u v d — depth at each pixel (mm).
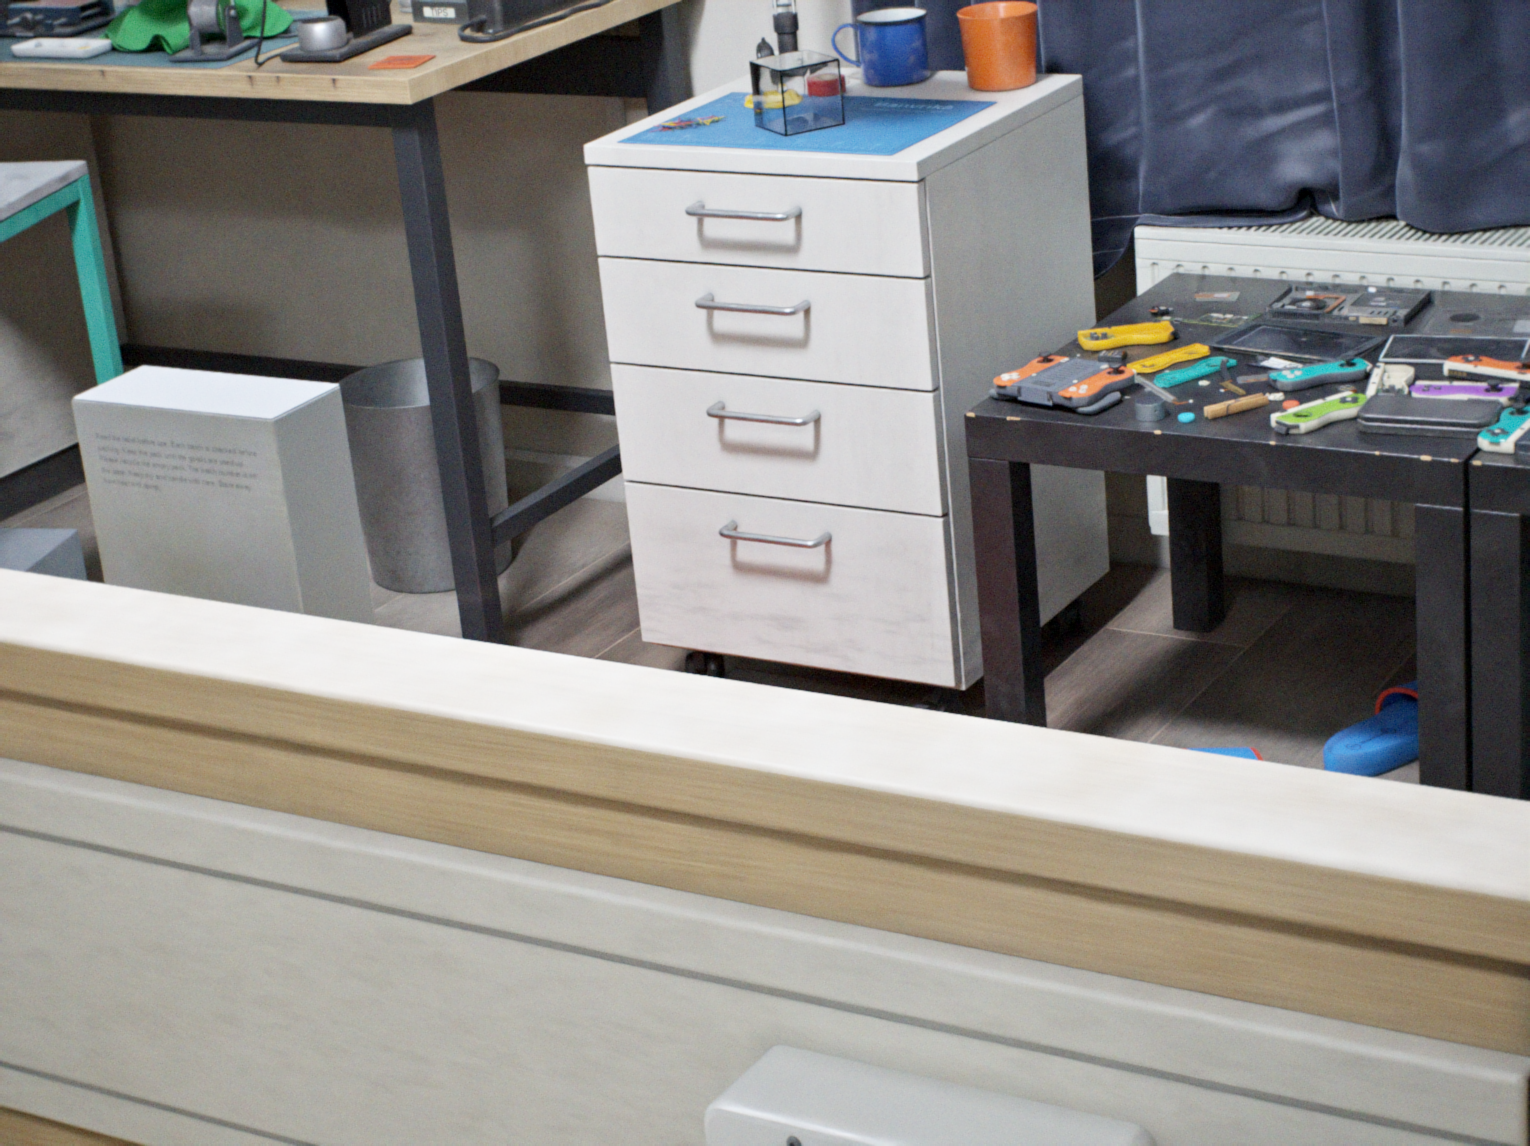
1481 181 3500
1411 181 3502
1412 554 3637
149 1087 1201
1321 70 3577
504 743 1033
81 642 1137
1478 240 3488
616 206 3477
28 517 4605
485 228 4387
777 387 3450
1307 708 3527
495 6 3726
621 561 4191
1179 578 3752
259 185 4583
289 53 3667
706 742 999
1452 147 3473
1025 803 934
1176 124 3625
